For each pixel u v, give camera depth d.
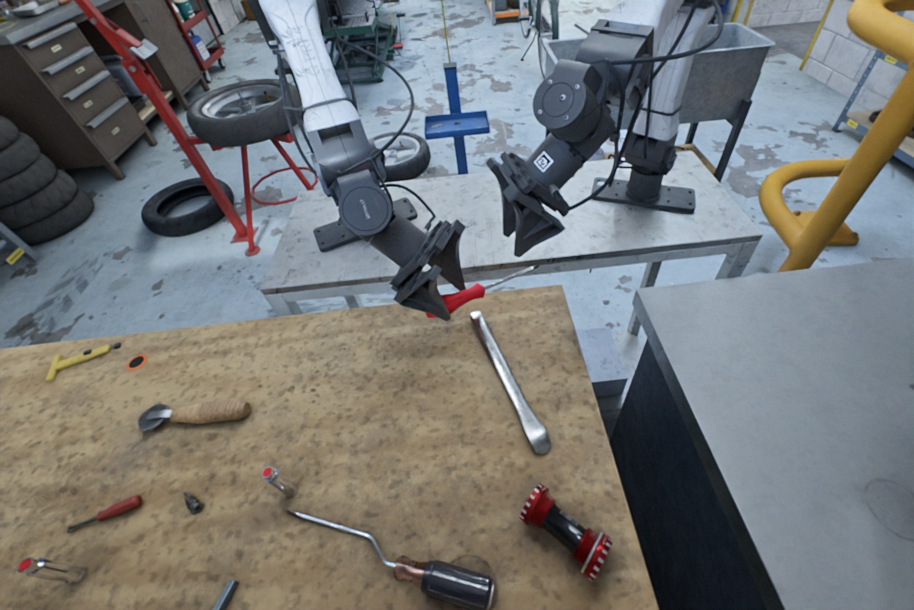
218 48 4.163
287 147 2.948
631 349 1.359
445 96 3.407
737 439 0.513
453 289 1.889
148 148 3.068
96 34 3.064
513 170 0.478
